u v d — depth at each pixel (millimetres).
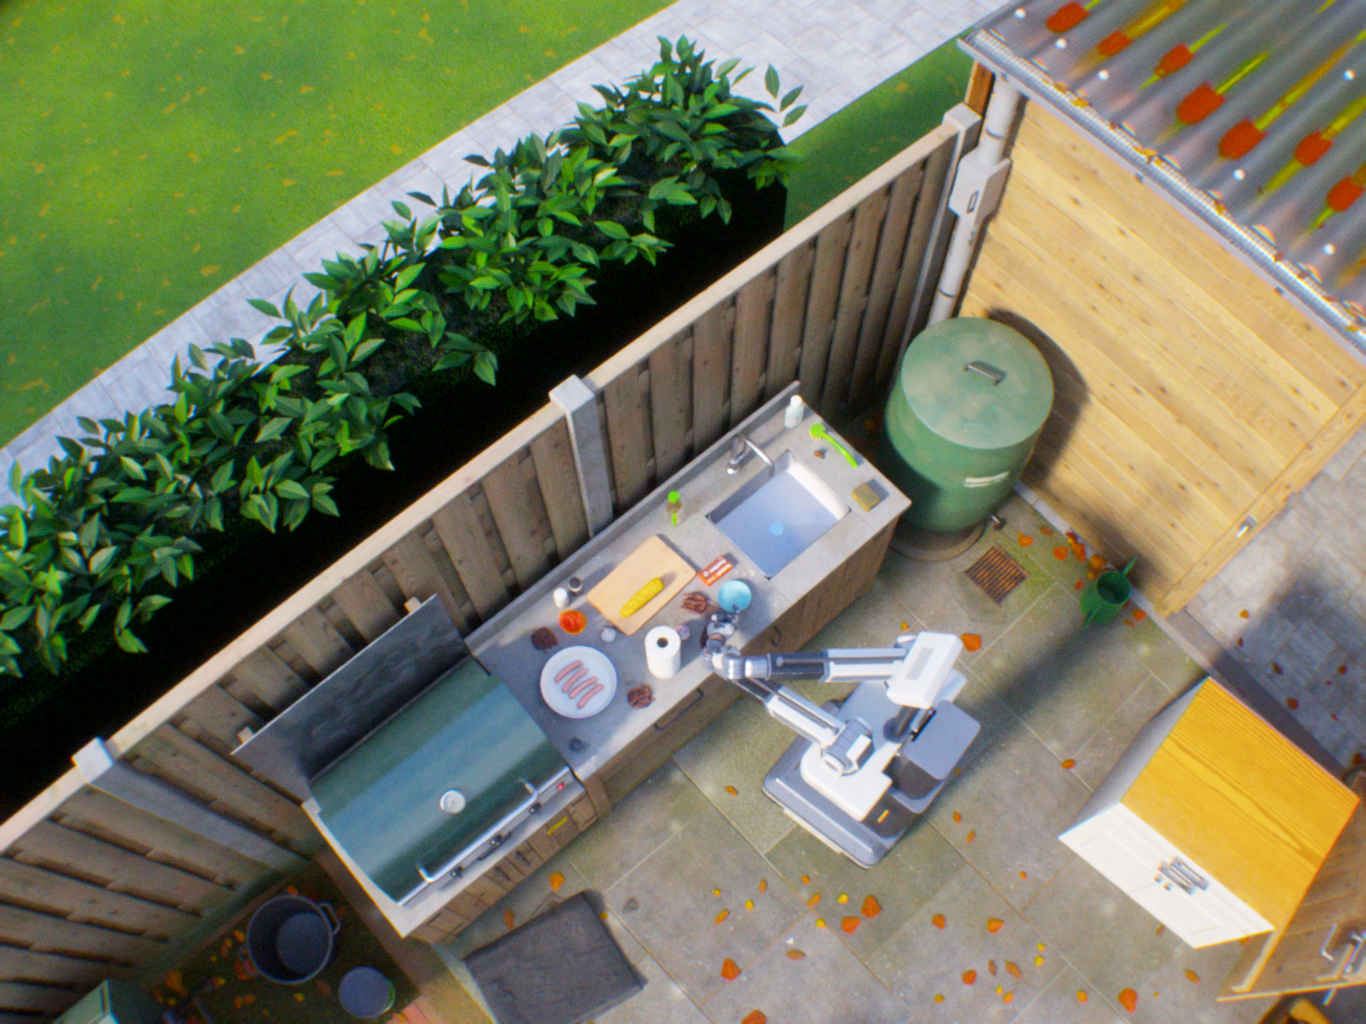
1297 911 4150
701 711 4835
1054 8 3610
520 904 4597
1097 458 4746
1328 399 3470
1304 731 4837
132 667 4109
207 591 4130
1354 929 3548
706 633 4125
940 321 4855
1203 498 4327
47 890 3257
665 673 4002
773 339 4165
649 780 4818
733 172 4724
